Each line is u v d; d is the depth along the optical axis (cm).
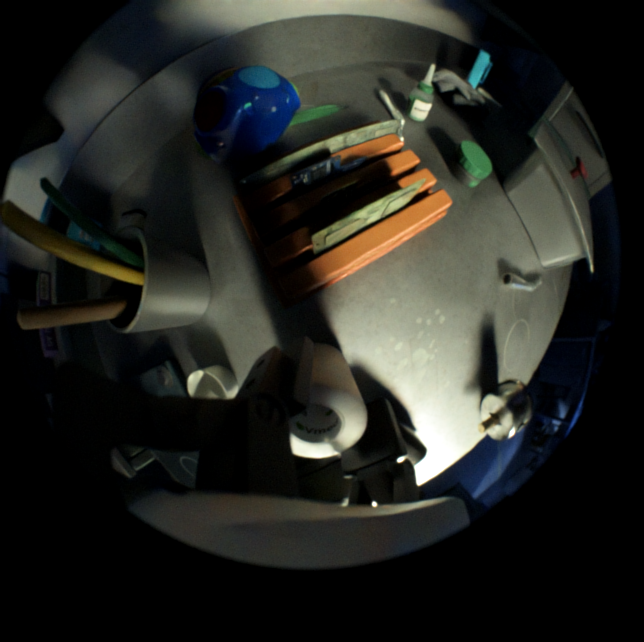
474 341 12.4
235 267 15.5
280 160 12.5
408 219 12.3
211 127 10.3
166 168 19.2
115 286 9.6
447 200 12.5
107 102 9.3
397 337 13.3
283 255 12.3
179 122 19.6
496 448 47.9
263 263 14.8
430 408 11.4
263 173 12.9
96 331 14.7
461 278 13.9
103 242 7.5
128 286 11.0
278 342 13.9
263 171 12.7
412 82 21.3
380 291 14.3
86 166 12.2
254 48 15.0
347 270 14.0
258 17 11.3
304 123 18.9
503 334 12.0
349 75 21.7
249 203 13.4
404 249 14.9
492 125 18.8
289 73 21.7
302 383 5.0
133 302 9.3
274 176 13.7
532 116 22.7
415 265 14.5
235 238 16.1
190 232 16.6
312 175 12.2
